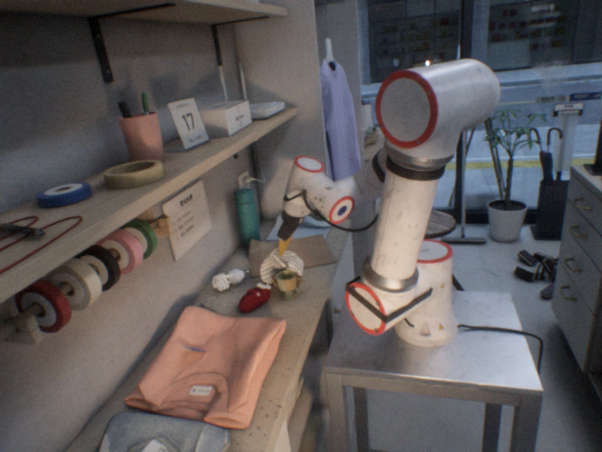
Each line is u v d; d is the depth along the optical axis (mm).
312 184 998
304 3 1389
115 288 910
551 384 1899
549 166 2943
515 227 3120
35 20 719
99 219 576
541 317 2337
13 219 622
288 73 1493
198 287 1253
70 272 624
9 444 674
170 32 1111
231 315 1128
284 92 1524
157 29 1056
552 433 1673
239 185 1530
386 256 782
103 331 875
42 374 733
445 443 1686
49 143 747
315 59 1449
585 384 1877
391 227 746
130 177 706
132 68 963
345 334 1028
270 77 1517
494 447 1277
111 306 898
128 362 951
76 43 806
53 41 755
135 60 974
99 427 821
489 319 1018
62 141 774
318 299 1152
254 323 1003
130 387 915
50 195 660
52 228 564
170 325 1112
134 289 971
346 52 2021
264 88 1539
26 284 461
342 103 1925
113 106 904
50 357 749
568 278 1997
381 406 1893
